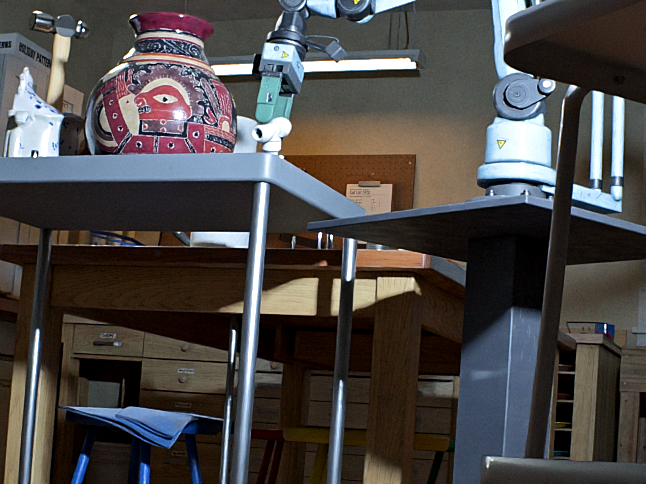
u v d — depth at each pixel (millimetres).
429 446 2522
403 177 5901
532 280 1954
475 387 1954
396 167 5920
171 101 2034
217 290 2501
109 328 5528
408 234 2009
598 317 5528
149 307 2545
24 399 2457
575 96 1067
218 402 5305
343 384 2247
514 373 1916
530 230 1896
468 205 1777
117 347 5501
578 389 4840
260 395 5248
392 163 5929
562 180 1054
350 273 2274
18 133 2144
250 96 6254
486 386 1938
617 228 1826
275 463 3772
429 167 5893
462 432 1961
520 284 1936
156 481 5342
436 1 5873
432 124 5921
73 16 6199
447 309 2621
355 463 5069
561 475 865
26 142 2148
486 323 1957
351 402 5116
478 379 1952
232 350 2550
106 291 2583
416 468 4984
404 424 2328
